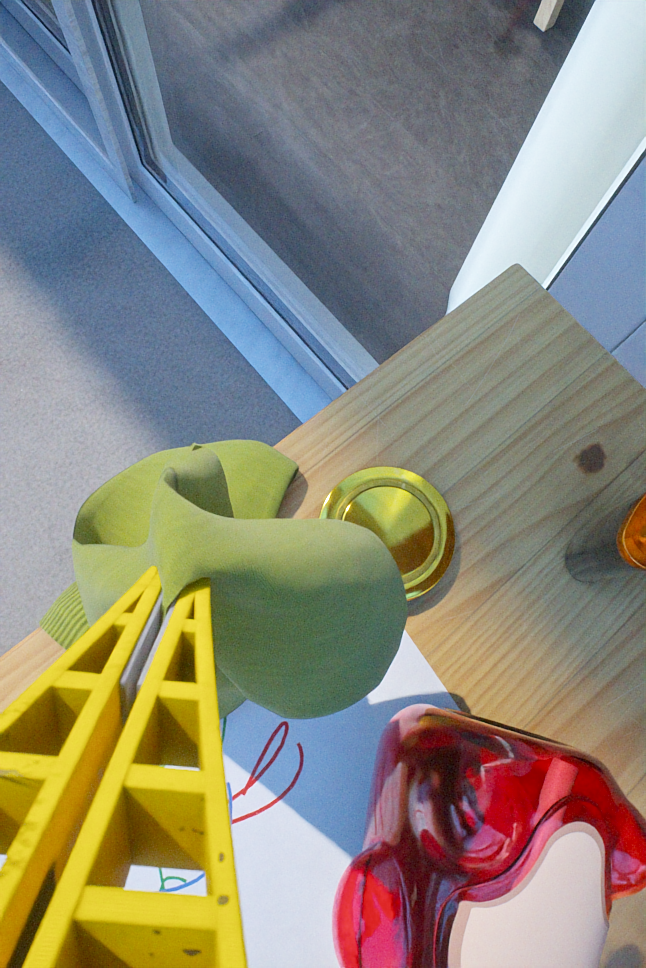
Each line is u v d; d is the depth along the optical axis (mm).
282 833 205
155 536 114
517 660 226
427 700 220
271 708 155
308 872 202
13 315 1062
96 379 1041
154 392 1042
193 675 105
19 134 1165
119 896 61
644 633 232
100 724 82
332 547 141
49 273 1089
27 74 1144
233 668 141
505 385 257
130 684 92
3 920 58
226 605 128
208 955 62
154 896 61
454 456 246
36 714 83
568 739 220
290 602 127
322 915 199
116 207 1135
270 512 229
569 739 220
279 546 127
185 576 109
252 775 209
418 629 227
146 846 78
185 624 102
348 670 155
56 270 1092
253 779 209
